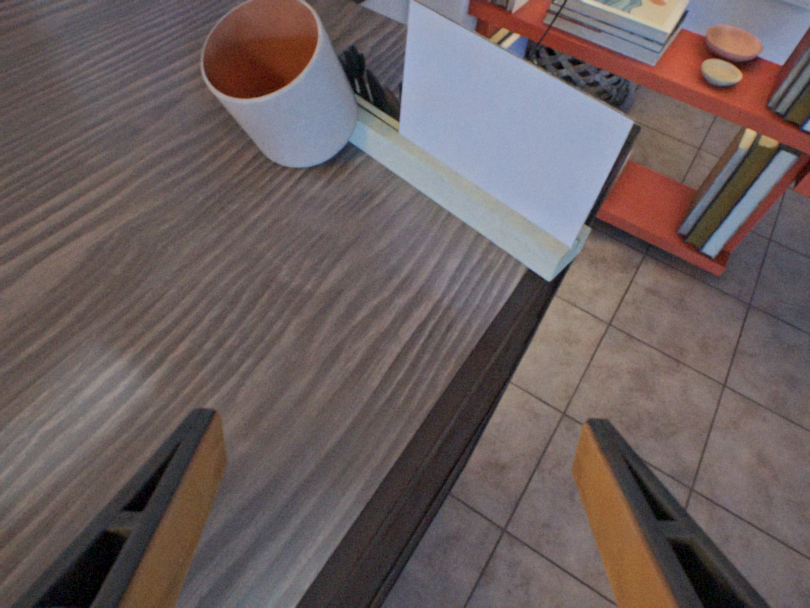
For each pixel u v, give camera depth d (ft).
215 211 1.171
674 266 5.586
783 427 4.606
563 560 3.800
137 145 1.267
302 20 1.133
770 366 4.966
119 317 0.995
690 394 4.703
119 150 1.251
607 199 5.668
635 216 5.558
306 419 0.916
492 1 4.865
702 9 7.671
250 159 1.278
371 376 0.977
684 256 5.419
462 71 1.035
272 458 0.872
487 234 1.197
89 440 0.859
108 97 1.358
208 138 1.307
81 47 1.470
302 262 1.113
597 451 0.323
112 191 1.174
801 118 4.136
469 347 1.034
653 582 0.250
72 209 1.133
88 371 0.927
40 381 0.908
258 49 1.205
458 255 1.168
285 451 0.881
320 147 1.190
